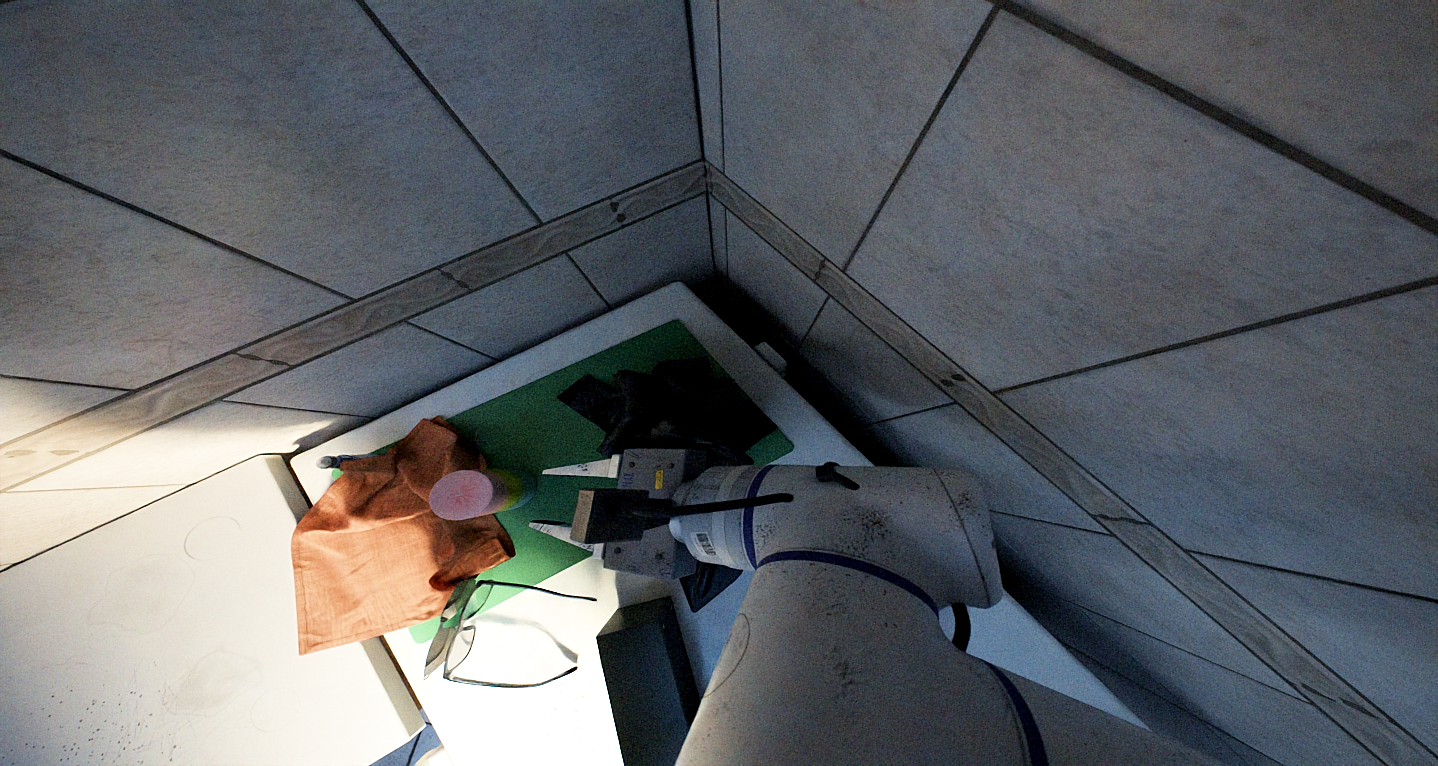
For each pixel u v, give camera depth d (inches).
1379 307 5.94
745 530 10.57
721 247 25.33
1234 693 16.59
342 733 17.49
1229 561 11.72
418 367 22.15
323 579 19.58
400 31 9.67
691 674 17.89
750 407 22.04
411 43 9.97
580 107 13.58
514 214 16.18
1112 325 9.28
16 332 11.25
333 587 19.53
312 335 16.61
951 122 8.79
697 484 12.25
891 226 12.48
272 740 17.41
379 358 19.87
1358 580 9.14
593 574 19.67
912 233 12.02
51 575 19.68
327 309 15.76
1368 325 6.15
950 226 10.78
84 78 7.99
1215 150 6.07
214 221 11.25
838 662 6.51
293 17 8.64
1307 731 14.63
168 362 14.38
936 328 14.41
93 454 16.43
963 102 8.31
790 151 13.62
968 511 8.70
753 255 22.37
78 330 11.99
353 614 19.14
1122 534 14.80
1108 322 9.31
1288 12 4.81
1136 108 6.40
